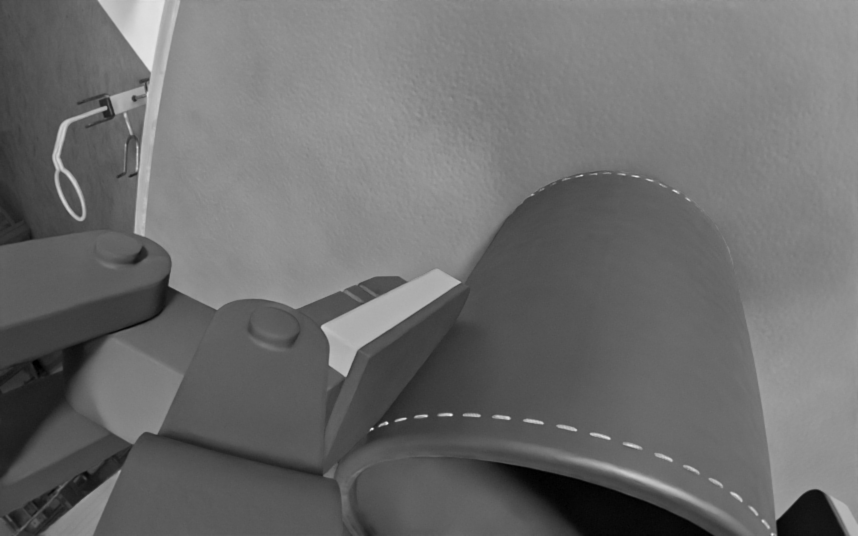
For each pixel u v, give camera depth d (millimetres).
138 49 301
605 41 110
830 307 116
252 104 166
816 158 100
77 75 1466
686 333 68
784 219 111
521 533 110
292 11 140
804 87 93
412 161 152
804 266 114
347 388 50
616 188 113
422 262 172
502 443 51
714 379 62
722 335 73
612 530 105
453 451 55
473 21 121
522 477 124
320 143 163
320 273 198
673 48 103
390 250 175
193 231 224
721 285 88
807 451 143
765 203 112
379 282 75
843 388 125
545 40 116
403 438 59
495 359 66
